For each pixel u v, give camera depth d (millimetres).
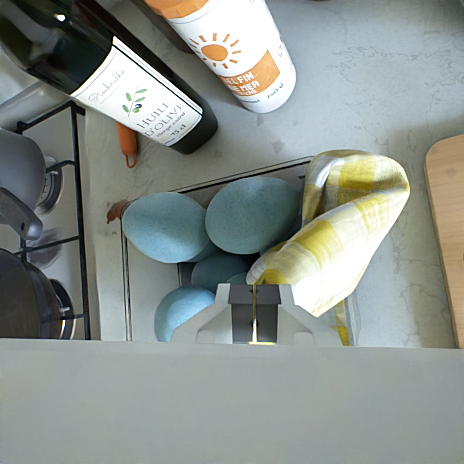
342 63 311
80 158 532
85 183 521
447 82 270
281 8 346
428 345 260
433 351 78
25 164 471
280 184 232
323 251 159
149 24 432
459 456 54
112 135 446
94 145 460
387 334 274
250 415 62
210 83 379
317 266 153
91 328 486
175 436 58
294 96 330
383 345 274
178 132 330
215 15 208
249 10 222
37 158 492
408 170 277
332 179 216
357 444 56
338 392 66
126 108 270
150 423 61
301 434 58
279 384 69
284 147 330
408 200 275
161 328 233
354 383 69
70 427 61
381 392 66
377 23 300
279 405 64
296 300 145
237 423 61
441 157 255
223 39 228
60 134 561
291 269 143
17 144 472
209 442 57
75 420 62
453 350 78
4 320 509
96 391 68
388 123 288
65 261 526
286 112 333
